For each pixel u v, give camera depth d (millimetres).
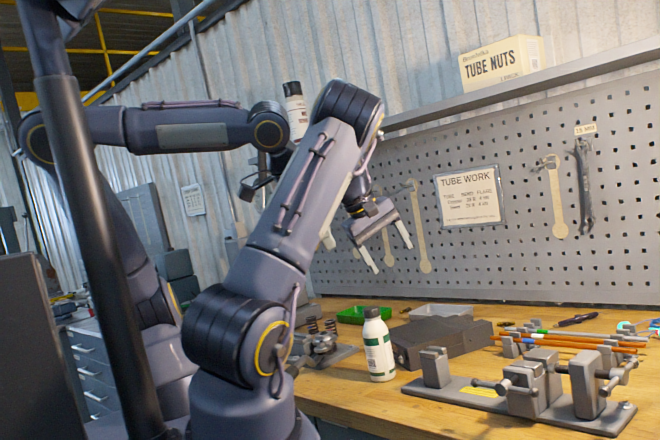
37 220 4946
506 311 1441
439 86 1535
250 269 657
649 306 1266
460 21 1440
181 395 901
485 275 1508
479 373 1057
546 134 1287
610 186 1210
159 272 2473
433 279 1648
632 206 1187
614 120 1171
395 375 1130
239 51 2161
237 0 2078
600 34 1209
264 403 663
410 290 1728
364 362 1248
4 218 4029
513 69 1158
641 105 1127
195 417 671
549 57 1281
